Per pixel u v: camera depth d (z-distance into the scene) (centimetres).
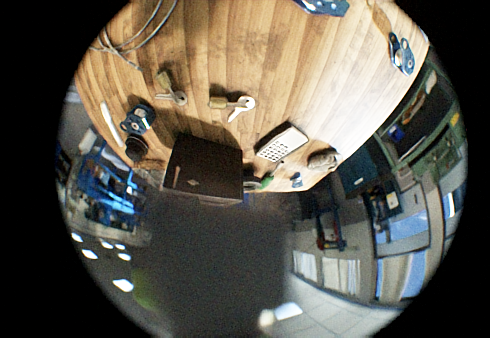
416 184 71.9
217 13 6.0
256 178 33.0
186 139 20.6
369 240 127.6
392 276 51.5
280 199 434.3
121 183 149.4
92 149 89.7
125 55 5.1
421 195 61.3
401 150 95.6
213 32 8.1
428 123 45.3
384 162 113.4
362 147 121.8
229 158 24.5
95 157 71.2
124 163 155.9
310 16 6.6
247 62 12.2
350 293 112.5
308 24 7.6
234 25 7.8
